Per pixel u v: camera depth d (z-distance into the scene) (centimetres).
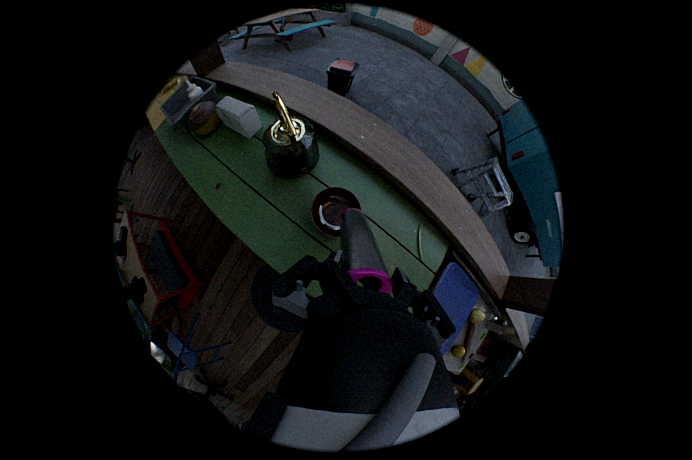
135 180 97.6
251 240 37.3
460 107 197.4
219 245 120.1
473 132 191.8
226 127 38.6
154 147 108.0
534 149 69.4
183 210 115.4
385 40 204.6
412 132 162.0
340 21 175.3
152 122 31.3
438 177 41.7
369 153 38.8
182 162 35.1
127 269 41.3
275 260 37.8
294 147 27.3
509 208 190.1
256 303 54.5
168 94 33.3
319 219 38.8
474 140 188.0
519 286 36.9
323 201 39.3
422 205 41.0
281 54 152.7
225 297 115.9
